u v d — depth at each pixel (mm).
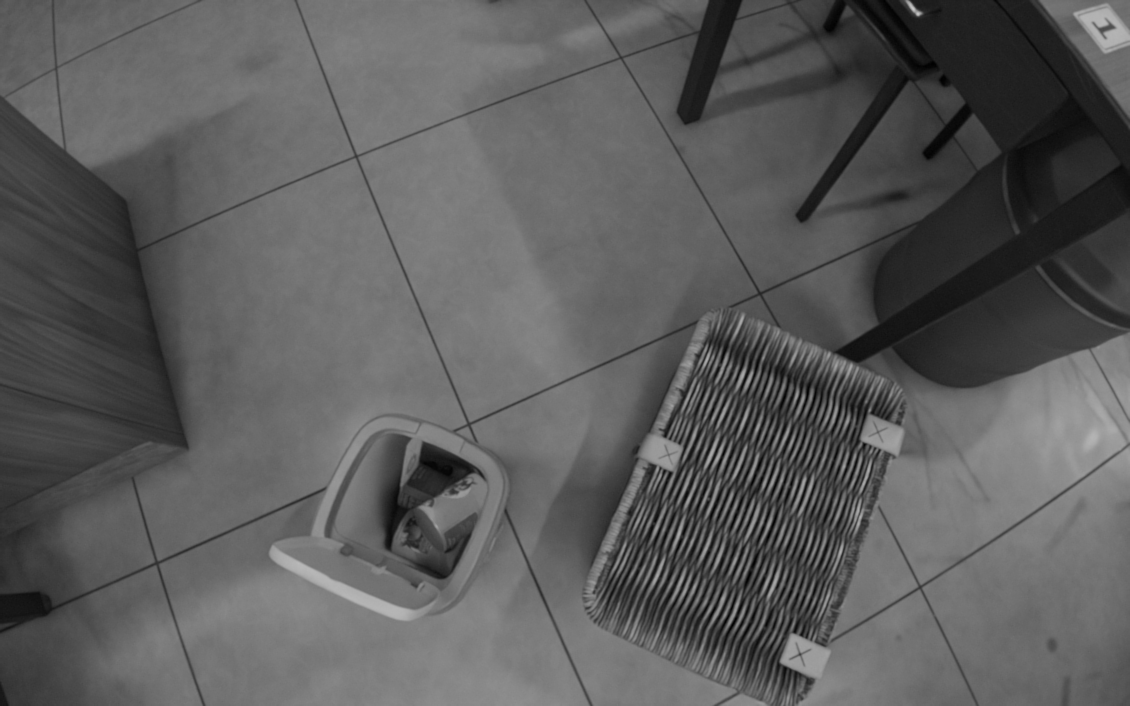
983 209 821
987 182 827
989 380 1040
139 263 1123
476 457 749
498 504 736
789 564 761
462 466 1039
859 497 789
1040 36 460
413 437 766
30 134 877
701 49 1046
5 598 854
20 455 758
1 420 658
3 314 687
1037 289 763
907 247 1041
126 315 1002
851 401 830
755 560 1009
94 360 858
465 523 873
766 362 841
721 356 842
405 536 909
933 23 564
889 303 1085
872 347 958
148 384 989
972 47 536
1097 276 687
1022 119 521
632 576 754
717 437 799
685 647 733
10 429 687
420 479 962
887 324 898
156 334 1085
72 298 858
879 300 1120
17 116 850
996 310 844
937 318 790
